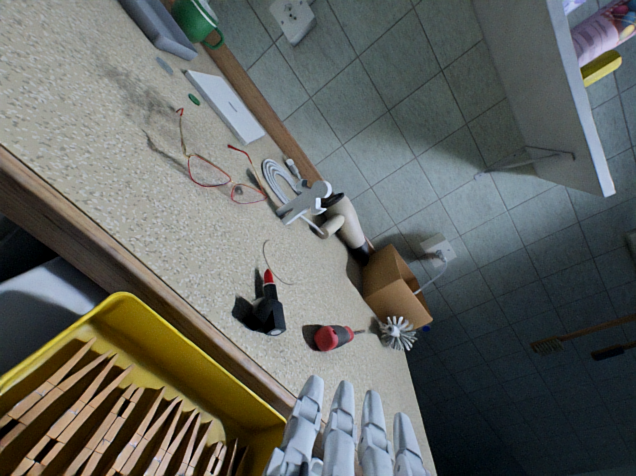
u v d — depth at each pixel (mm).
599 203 754
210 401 243
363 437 136
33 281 192
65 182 198
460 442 1322
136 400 193
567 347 996
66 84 247
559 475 1366
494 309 945
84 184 208
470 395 1161
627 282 858
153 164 284
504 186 751
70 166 207
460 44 615
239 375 252
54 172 195
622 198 744
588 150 519
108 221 208
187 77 471
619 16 480
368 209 812
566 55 457
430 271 894
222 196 365
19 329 175
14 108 198
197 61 561
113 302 192
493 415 1208
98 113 259
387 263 716
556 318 942
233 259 313
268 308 286
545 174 691
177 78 440
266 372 265
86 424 175
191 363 221
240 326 266
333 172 770
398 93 667
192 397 236
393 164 747
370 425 142
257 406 242
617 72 622
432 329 1008
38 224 191
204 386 234
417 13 596
